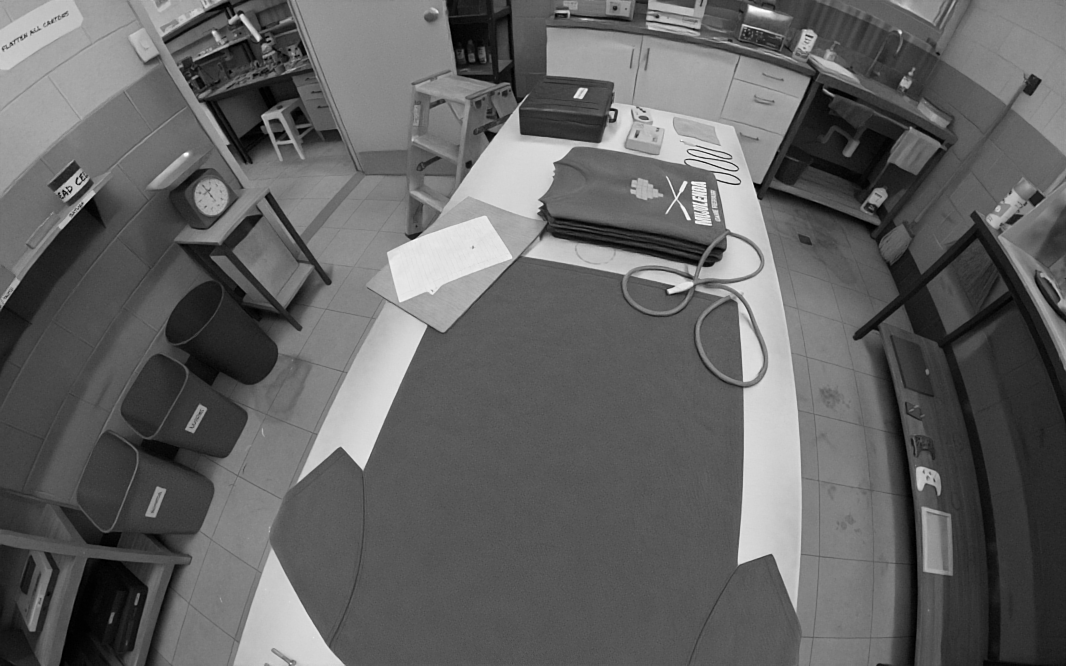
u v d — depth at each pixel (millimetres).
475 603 345
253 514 1124
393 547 374
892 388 1280
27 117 367
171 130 876
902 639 784
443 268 573
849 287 1581
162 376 1089
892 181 1593
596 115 716
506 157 757
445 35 1286
